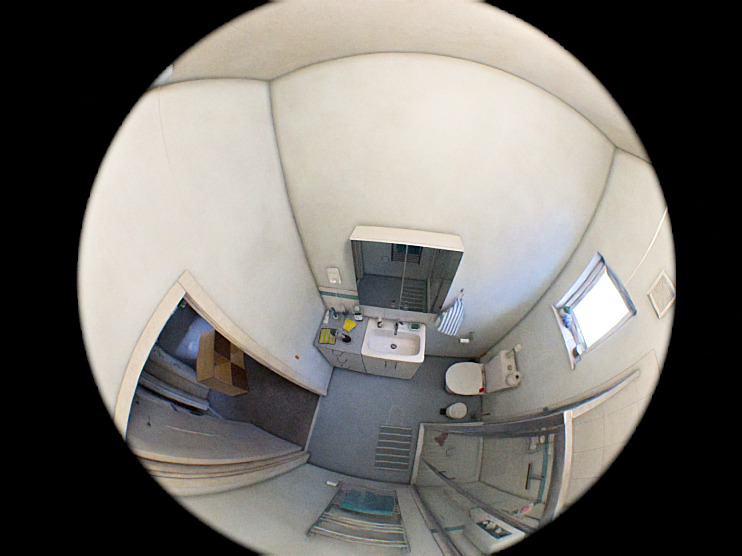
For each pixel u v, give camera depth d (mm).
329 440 1440
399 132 603
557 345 808
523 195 650
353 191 858
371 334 1629
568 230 661
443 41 178
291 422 1548
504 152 539
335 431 1527
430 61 316
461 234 919
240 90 297
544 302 1059
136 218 152
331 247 1166
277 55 201
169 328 2203
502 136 488
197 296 428
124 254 130
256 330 790
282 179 822
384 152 685
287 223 970
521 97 305
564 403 531
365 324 1644
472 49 177
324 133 639
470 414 1575
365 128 609
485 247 938
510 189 656
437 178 729
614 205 306
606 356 341
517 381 1070
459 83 368
